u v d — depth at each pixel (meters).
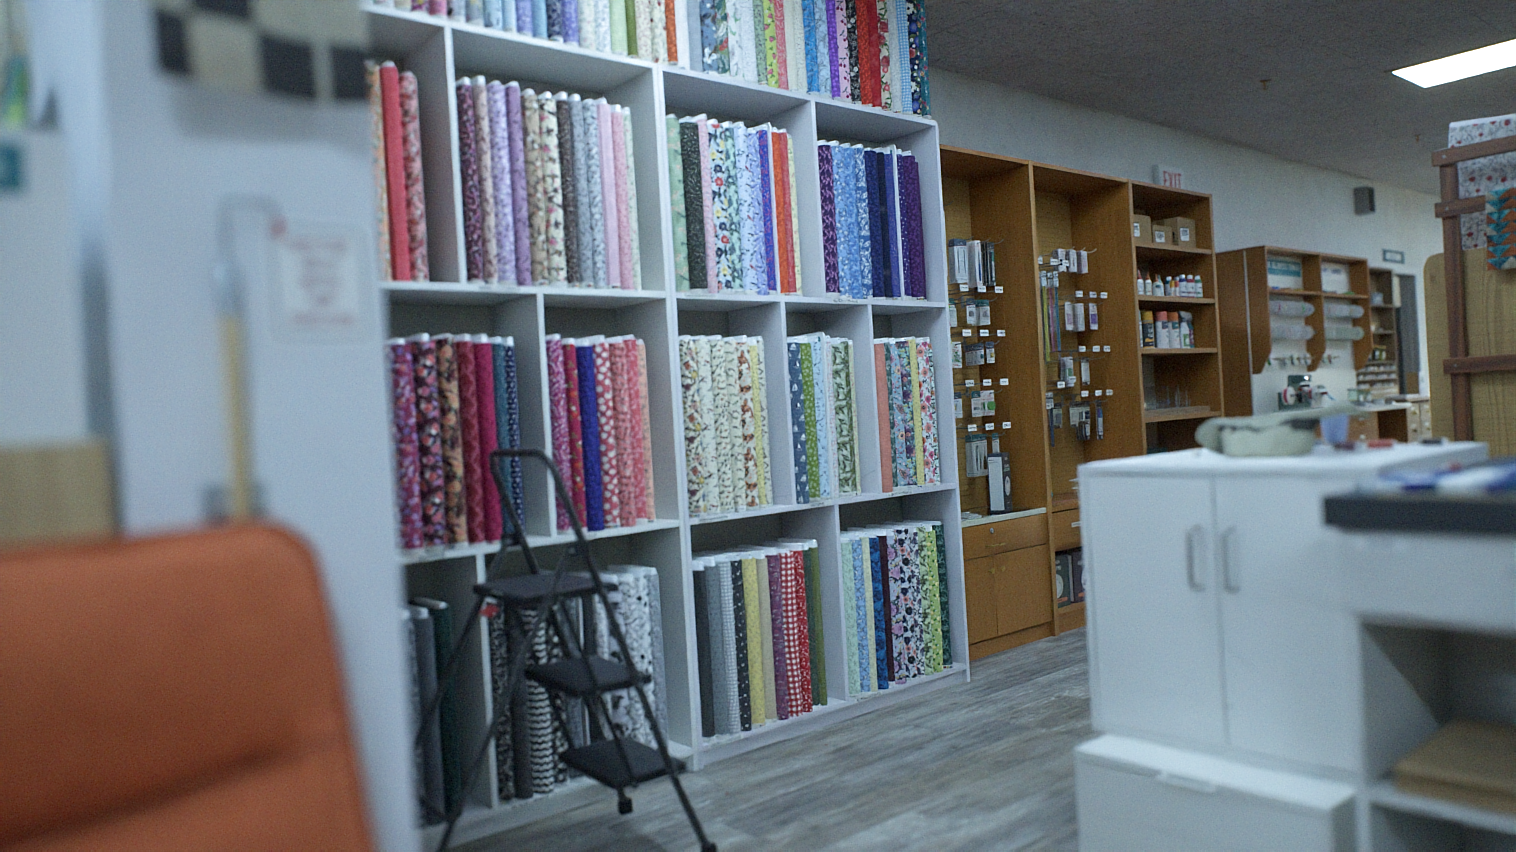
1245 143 7.401
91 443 1.142
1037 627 4.816
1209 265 5.973
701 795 3.079
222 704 1.001
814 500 3.663
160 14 1.112
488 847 2.786
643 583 3.222
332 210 1.310
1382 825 1.754
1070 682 4.067
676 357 3.303
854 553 3.786
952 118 5.433
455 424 2.825
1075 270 5.460
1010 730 3.517
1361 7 4.845
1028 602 4.758
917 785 3.056
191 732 0.979
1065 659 4.431
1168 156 6.835
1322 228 8.346
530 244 3.014
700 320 3.736
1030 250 4.868
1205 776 2.051
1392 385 8.581
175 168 1.199
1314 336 7.523
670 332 3.291
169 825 0.948
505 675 2.904
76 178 1.318
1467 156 3.330
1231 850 2.007
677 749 3.294
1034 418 4.904
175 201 1.198
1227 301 7.126
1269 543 2.059
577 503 3.064
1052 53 5.233
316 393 1.290
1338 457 2.133
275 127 1.270
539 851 2.740
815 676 3.653
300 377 1.279
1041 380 4.861
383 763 1.328
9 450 1.095
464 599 2.931
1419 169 8.700
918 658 3.991
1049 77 5.618
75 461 1.132
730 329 3.811
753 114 3.847
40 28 1.506
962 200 5.090
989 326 5.069
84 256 1.300
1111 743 2.279
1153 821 2.128
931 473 4.056
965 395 5.056
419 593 3.048
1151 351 5.505
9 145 1.119
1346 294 7.758
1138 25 4.909
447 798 2.813
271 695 1.037
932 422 4.110
